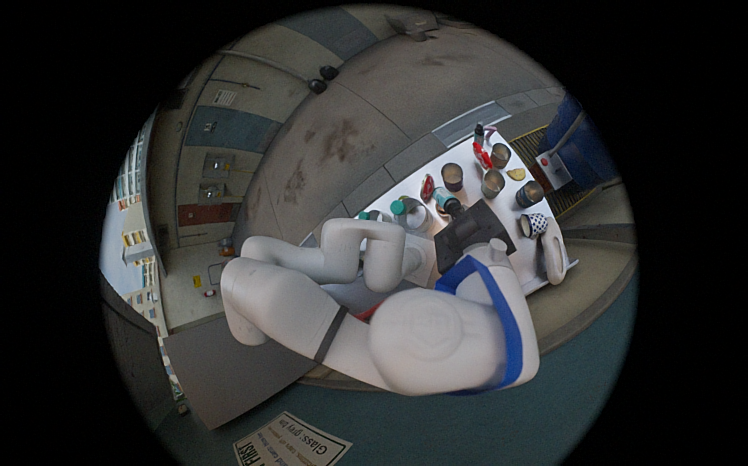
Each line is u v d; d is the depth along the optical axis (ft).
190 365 1.088
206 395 1.057
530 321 0.283
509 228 1.430
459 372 0.233
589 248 0.748
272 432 1.031
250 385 1.703
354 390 1.615
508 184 1.303
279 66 2.553
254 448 0.709
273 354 2.271
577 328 0.436
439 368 0.237
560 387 0.293
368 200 5.352
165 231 6.275
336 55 3.201
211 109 2.569
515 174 1.180
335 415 1.227
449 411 0.766
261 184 9.166
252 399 1.595
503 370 0.230
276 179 8.042
